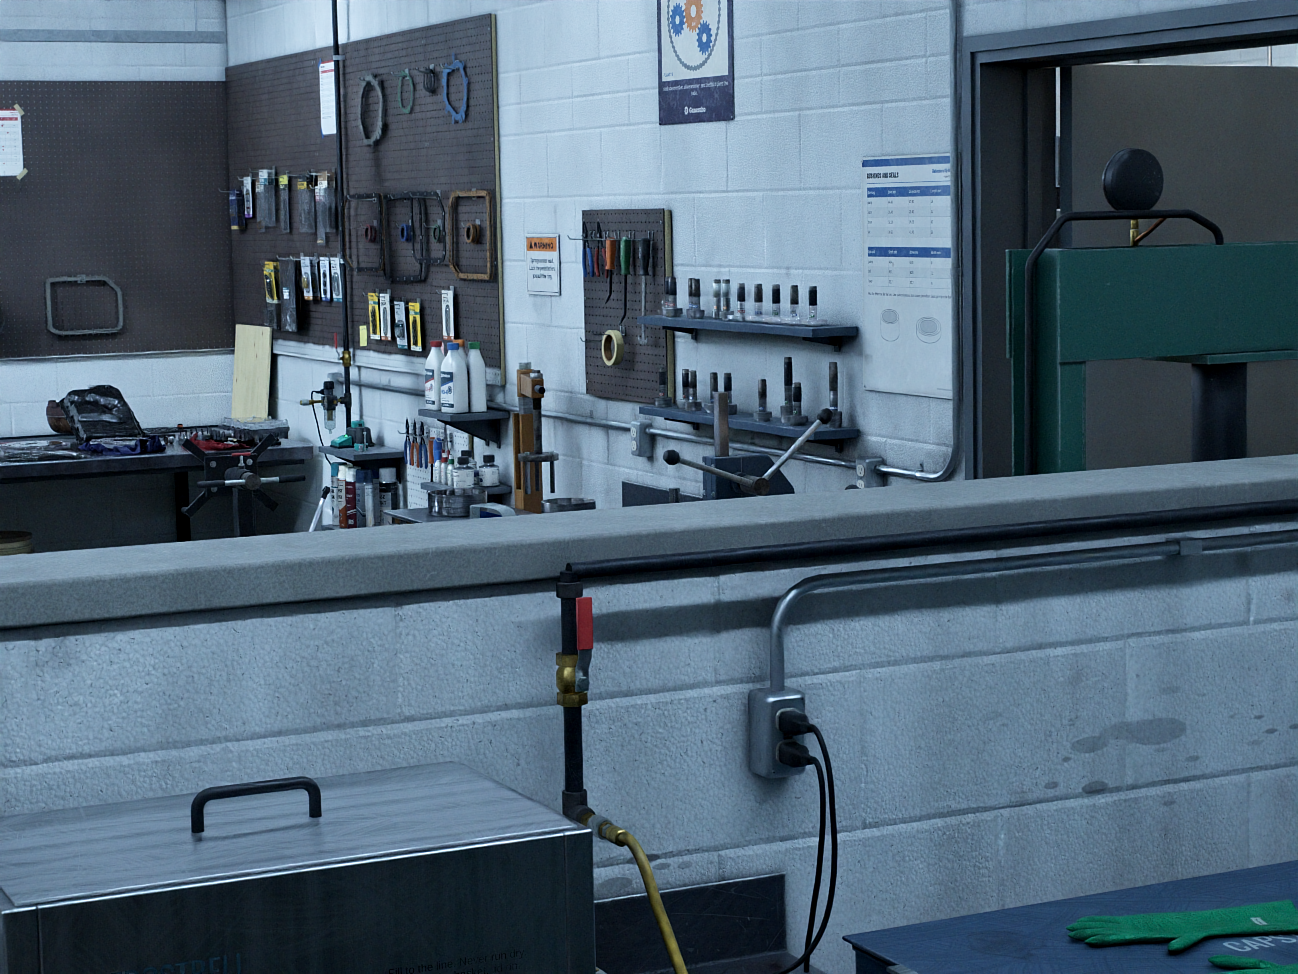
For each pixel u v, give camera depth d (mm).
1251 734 3401
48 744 2685
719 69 6802
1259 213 6035
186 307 10934
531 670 2925
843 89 6223
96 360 10803
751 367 6758
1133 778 3321
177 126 10845
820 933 2960
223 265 10989
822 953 3134
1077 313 3810
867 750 3136
